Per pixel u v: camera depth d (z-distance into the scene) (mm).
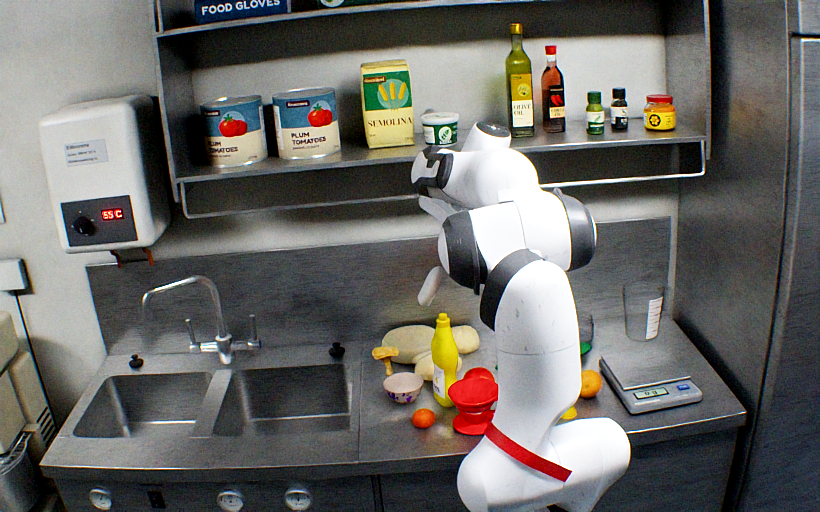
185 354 2081
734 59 1525
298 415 2030
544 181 1973
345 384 2000
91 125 1654
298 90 1813
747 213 1557
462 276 974
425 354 1922
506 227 964
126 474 1538
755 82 1438
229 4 1594
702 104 1662
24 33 1775
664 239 2027
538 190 1028
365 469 1543
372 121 1739
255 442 1628
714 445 1592
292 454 1576
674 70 1814
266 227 1988
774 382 1460
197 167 1746
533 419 914
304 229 1994
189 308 2046
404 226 2001
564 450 945
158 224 1810
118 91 1847
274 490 1581
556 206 983
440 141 1713
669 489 1629
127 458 1570
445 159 1193
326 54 1842
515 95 1719
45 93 1836
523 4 1815
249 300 2043
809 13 1194
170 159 1641
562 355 904
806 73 1234
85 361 2109
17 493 1717
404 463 1541
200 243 1997
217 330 2071
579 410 1652
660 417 1580
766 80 1385
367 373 1912
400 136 1758
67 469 1534
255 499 1589
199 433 1672
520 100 1723
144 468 1533
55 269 2007
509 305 910
